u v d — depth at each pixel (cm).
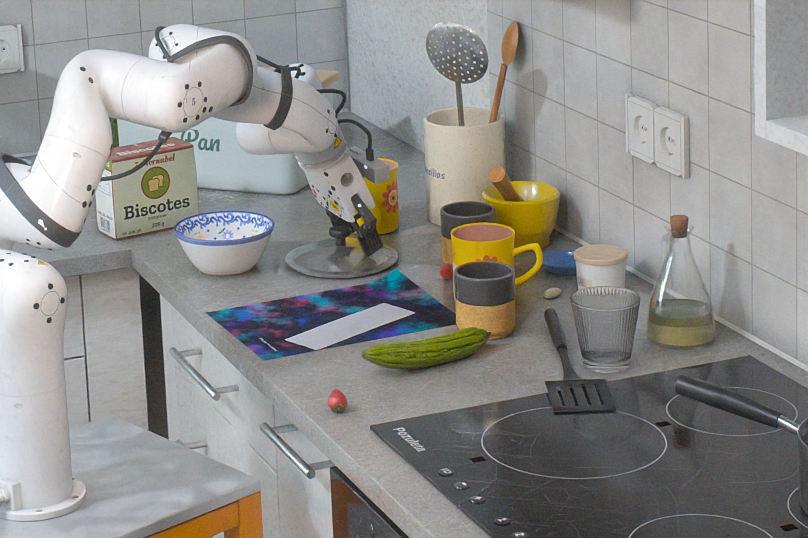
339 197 309.7
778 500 231.0
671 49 290.9
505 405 261.1
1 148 388.2
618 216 310.5
